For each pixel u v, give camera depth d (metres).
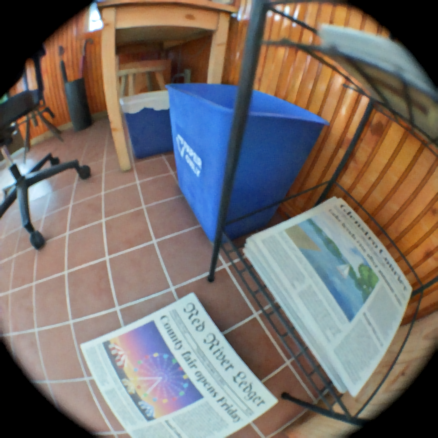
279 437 0.154
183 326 0.277
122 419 0.122
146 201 0.587
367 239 0.272
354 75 0.090
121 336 0.240
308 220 0.284
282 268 0.217
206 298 0.399
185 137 0.384
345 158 0.318
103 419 0.133
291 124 0.253
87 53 0.691
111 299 0.352
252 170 0.305
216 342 0.264
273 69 0.405
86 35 0.538
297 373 0.279
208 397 0.190
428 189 0.170
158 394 0.180
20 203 0.339
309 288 0.200
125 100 0.632
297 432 0.141
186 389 0.196
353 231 0.282
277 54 0.360
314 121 0.258
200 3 0.266
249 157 0.274
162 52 0.994
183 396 0.186
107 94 0.419
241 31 0.406
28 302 0.254
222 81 0.650
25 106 0.206
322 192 0.410
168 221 0.541
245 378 0.220
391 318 0.161
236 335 0.344
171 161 0.775
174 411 0.161
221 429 0.143
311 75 0.316
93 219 0.502
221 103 0.509
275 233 0.255
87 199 0.558
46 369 0.158
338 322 0.167
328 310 0.179
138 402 0.159
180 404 0.173
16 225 0.399
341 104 0.291
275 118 0.218
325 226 0.280
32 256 0.351
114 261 0.422
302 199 0.523
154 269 0.429
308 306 0.183
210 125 0.252
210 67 0.543
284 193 0.451
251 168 0.299
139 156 0.756
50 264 0.359
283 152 0.306
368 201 0.322
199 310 0.302
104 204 0.553
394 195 0.253
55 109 0.874
